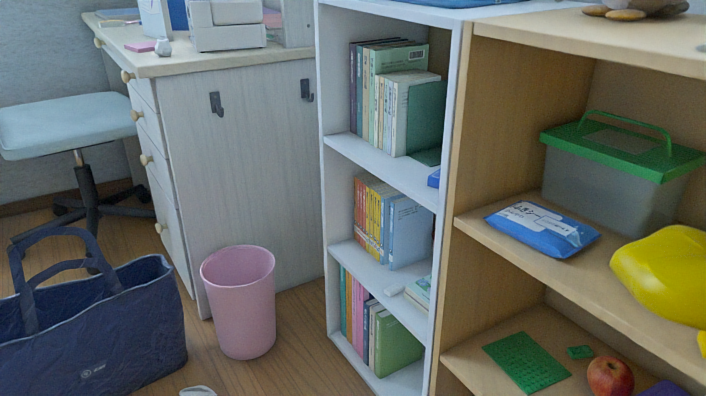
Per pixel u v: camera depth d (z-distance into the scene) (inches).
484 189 30.96
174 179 48.39
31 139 56.68
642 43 19.53
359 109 41.49
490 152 29.86
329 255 48.92
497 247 27.75
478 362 34.95
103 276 47.09
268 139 51.79
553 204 31.75
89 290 46.75
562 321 38.71
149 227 74.61
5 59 69.70
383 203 42.40
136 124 58.95
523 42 22.88
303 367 50.22
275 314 57.28
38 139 56.76
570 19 25.35
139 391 47.69
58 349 41.41
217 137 48.74
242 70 47.43
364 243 47.37
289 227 57.76
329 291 50.89
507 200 32.24
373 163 37.58
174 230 54.29
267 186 53.98
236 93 48.00
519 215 28.67
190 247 51.95
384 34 42.22
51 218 77.06
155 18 52.22
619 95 31.09
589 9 25.89
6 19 68.07
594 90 32.41
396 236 42.97
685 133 28.41
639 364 34.71
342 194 46.72
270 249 57.56
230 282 53.29
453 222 30.53
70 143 57.90
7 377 39.79
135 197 83.25
